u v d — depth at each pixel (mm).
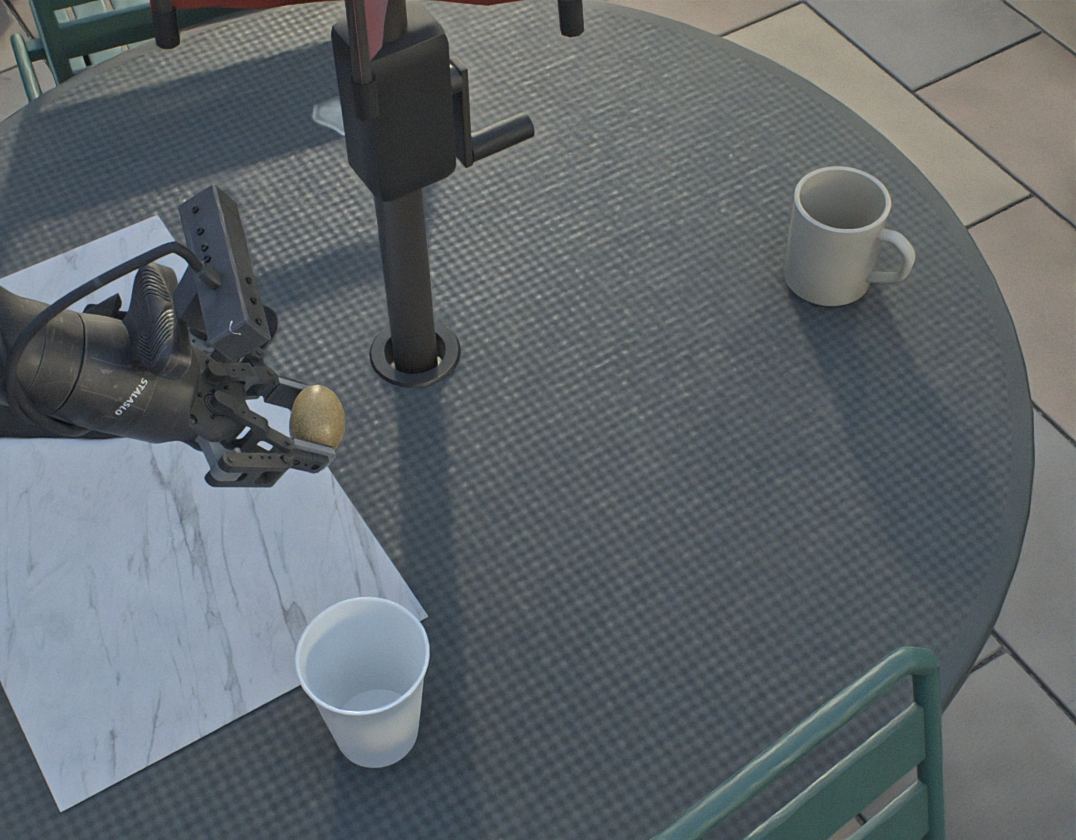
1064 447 2162
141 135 1515
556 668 1143
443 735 1110
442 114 1111
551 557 1204
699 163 1483
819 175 1338
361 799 1080
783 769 930
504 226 1432
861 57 2698
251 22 1625
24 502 1239
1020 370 1318
